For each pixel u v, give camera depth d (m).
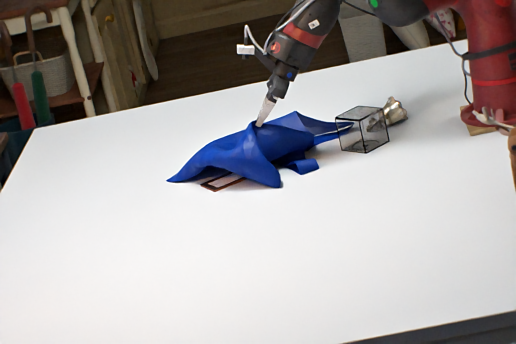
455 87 3.495
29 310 2.757
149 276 2.786
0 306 2.808
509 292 2.380
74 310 2.709
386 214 2.821
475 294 2.401
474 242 2.602
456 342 2.348
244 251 2.801
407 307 2.411
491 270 2.475
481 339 2.346
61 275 2.893
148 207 3.162
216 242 2.878
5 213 3.338
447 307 2.378
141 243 2.964
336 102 3.592
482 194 2.810
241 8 8.359
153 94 7.300
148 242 2.960
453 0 3.122
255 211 2.994
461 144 3.105
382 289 2.499
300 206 2.965
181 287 2.701
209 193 3.161
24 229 3.204
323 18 3.108
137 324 2.586
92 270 2.881
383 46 6.926
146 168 3.425
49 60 5.670
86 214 3.208
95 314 2.670
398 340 2.337
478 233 2.636
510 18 3.106
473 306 2.361
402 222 2.765
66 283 2.846
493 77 3.131
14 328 2.691
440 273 2.509
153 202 3.186
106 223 3.124
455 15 7.468
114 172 3.450
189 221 3.024
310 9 3.104
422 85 3.569
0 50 6.107
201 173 3.302
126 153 3.573
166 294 2.685
